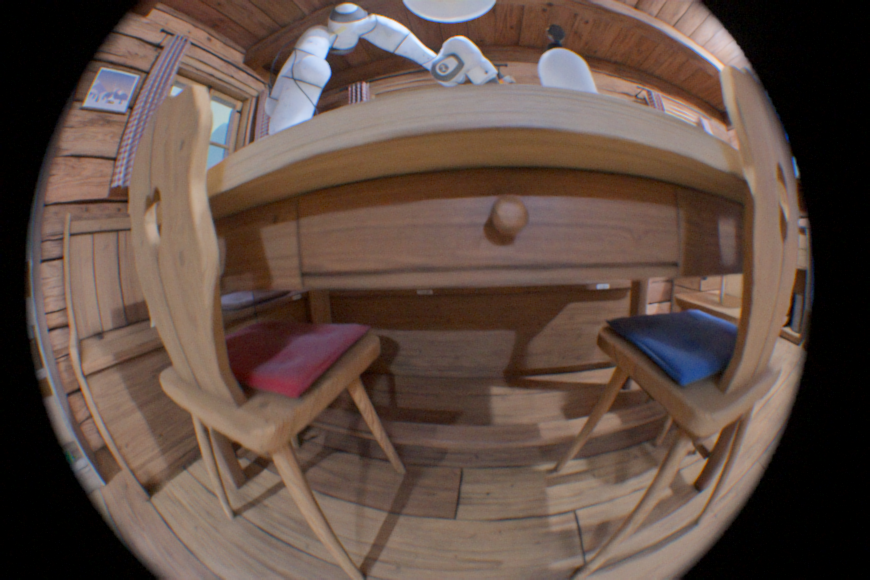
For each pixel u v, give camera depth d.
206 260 0.188
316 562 0.271
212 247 0.194
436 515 0.450
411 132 0.166
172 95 0.143
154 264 0.213
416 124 0.165
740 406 0.079
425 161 0.229
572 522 0.327
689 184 0.176
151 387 0.393
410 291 1.153
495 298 1.107
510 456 0.639
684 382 0.173
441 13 0.603
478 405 0.960
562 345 1.064
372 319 1.243
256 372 0.307
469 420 0.866
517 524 0.378
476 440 0.609
